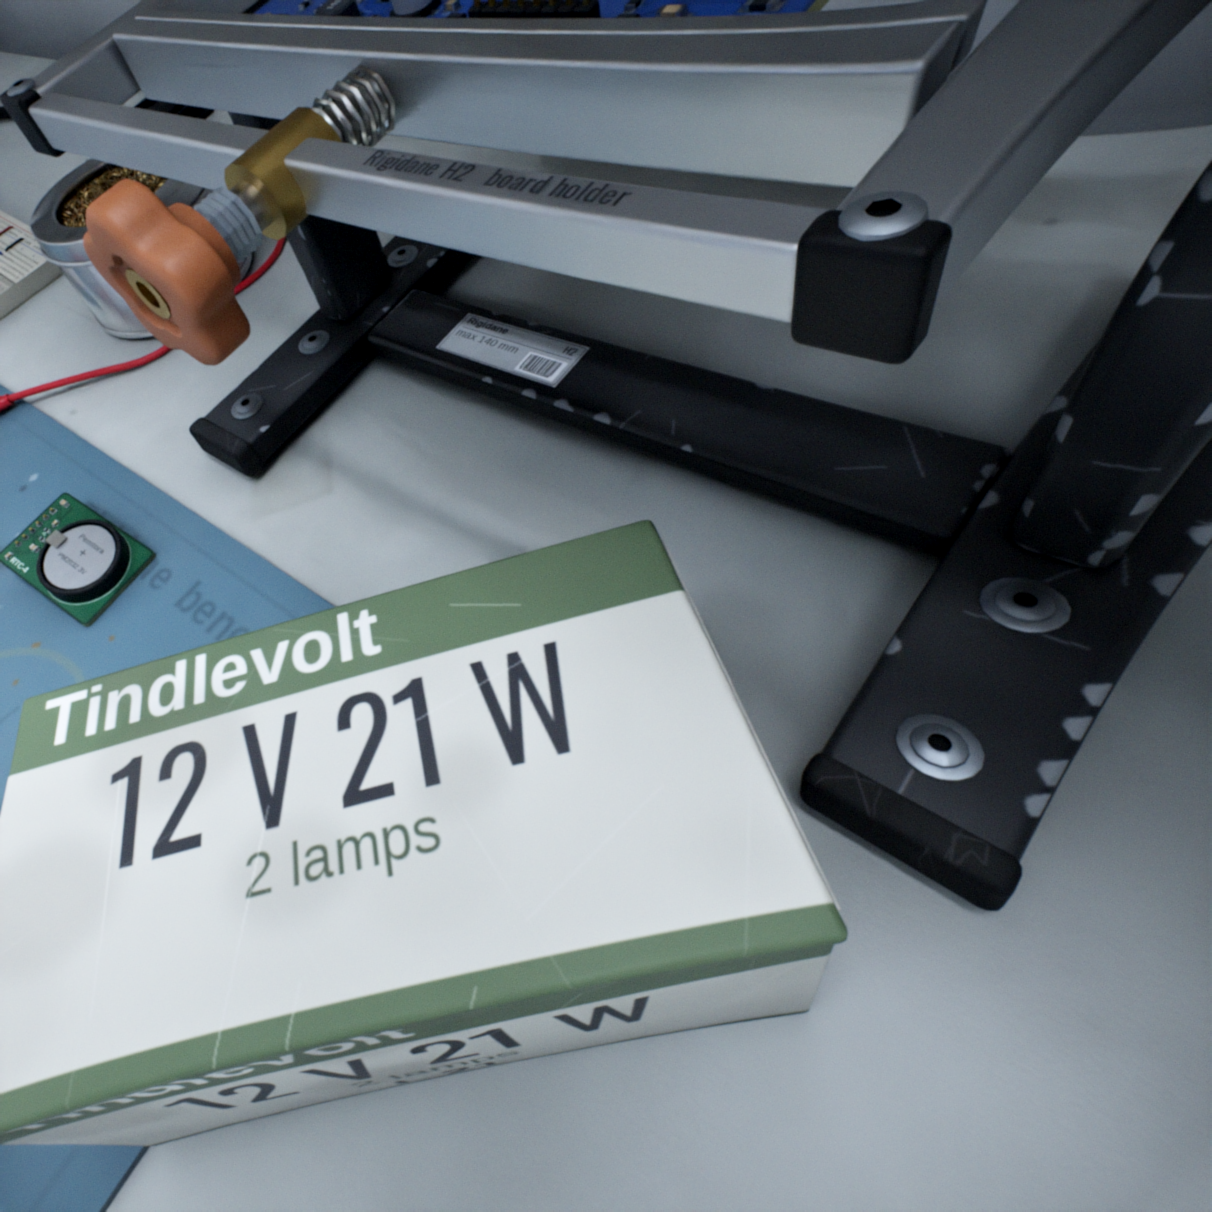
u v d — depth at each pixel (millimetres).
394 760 110
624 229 76
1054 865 127
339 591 199
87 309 330
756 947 86
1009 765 124
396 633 122
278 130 108
